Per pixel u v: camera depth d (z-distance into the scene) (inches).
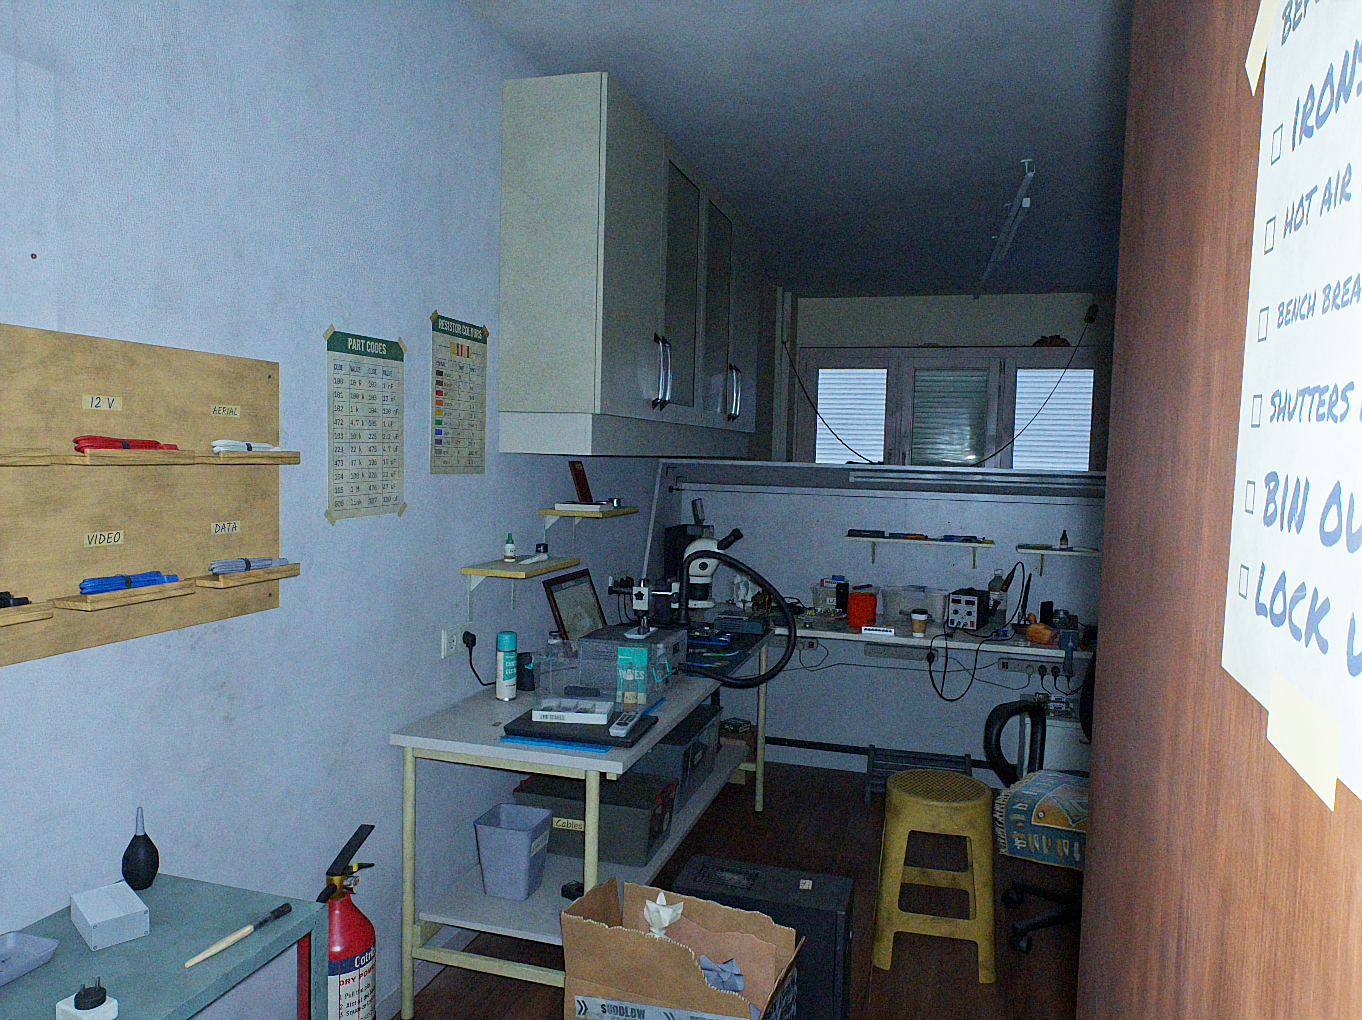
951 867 136.61
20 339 55.96
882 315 282.52
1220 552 12.52
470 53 104.29
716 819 152.15
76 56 59.20
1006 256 222.20
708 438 160.81
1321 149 9.42
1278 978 9.60
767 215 190.03
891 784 112.79
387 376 92.08
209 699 72.11
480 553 111.48
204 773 71.96
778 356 271.11
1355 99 8.61
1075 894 117.82
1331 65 9.25
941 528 170.34
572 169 109.38
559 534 132.94
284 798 80.69
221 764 73.58
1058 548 164.01
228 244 71.89
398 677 96.31
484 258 109.27
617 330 114.23
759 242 186.05
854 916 121.28
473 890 101.52
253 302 74.65
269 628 78.02
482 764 92.15
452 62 100.86
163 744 68.11
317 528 83.24
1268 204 11.07
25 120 56.24
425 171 96.89
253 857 77.42
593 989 82.02
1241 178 12.35
